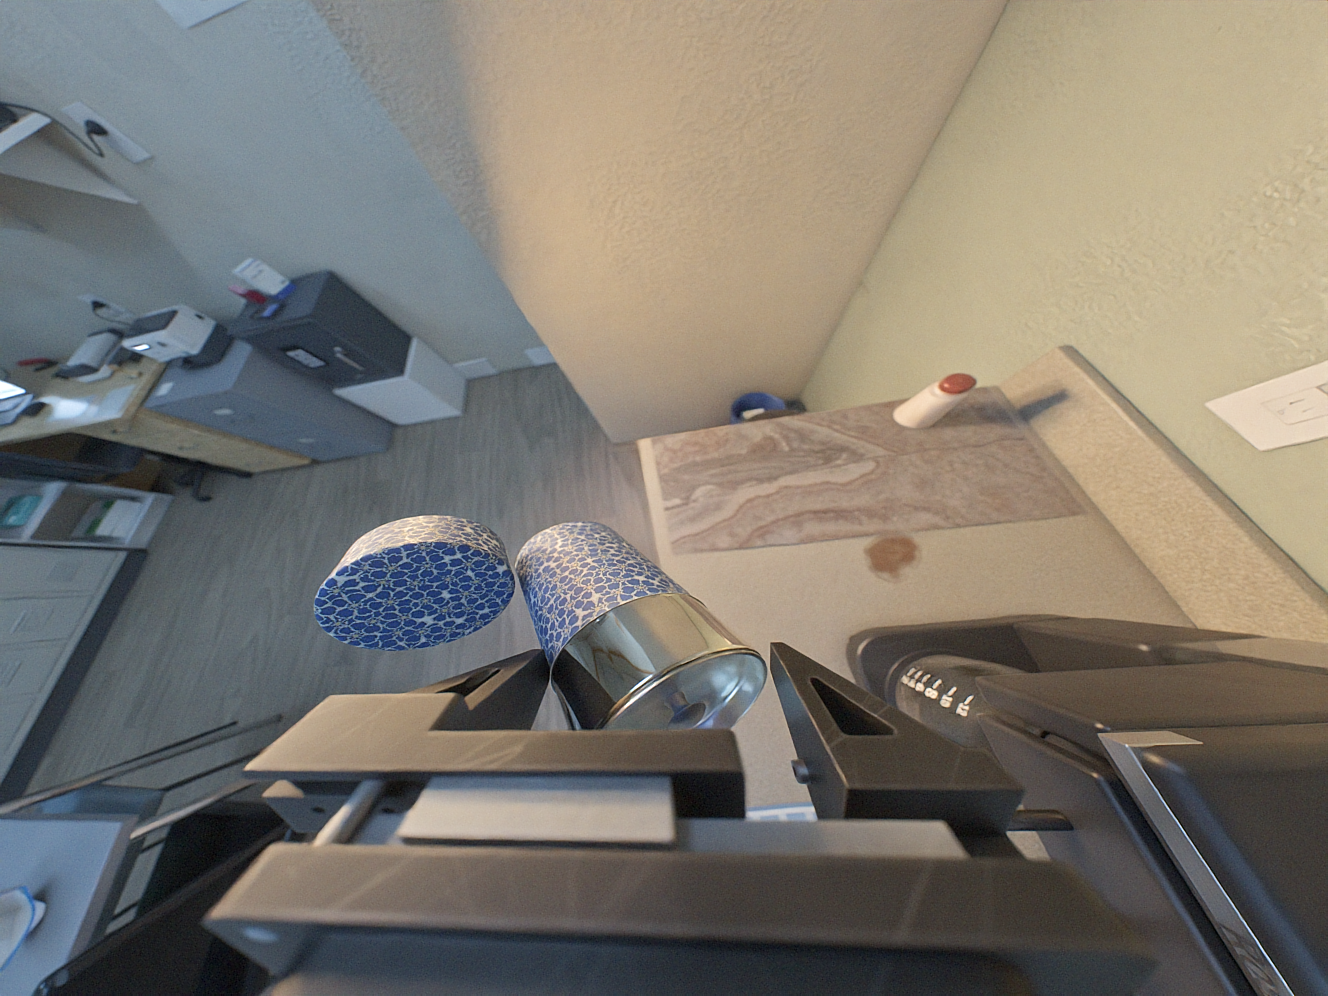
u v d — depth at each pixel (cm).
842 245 74.7
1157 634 28.2
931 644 38.5
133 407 137.1
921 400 49.1
